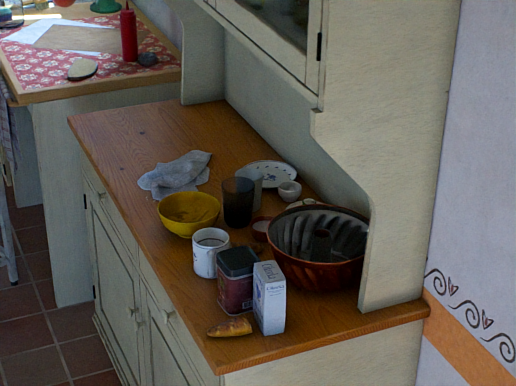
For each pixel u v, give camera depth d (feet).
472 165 5.560
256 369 6.002
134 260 7.715
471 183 5.609
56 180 9.954
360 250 6.707
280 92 7.936
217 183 7.787
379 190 5.770
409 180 5.837
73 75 9.616
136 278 7.779
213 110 9.057
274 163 8.027
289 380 6.187
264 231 6.985
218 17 6.558
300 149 7.784
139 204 7.456
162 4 10.670
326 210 6.873
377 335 6.339
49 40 10.586
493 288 5.616
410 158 5.748
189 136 8.547
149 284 7.367
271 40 5.762
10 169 13.476
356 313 6.264
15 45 10.443
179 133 8.597
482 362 5.892
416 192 5.915
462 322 6.026
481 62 5.271
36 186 12.679
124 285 8.350
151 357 7.908
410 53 5.343
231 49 8.826
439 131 5.739
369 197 5.849
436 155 5.829
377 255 6.048
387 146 5.619
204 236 6.661
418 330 6.497
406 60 5.356
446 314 6.187
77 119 8.809
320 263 6.175
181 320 6.638
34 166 12.517
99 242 9.079
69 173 9.979
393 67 5.341
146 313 7.690
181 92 9.127
